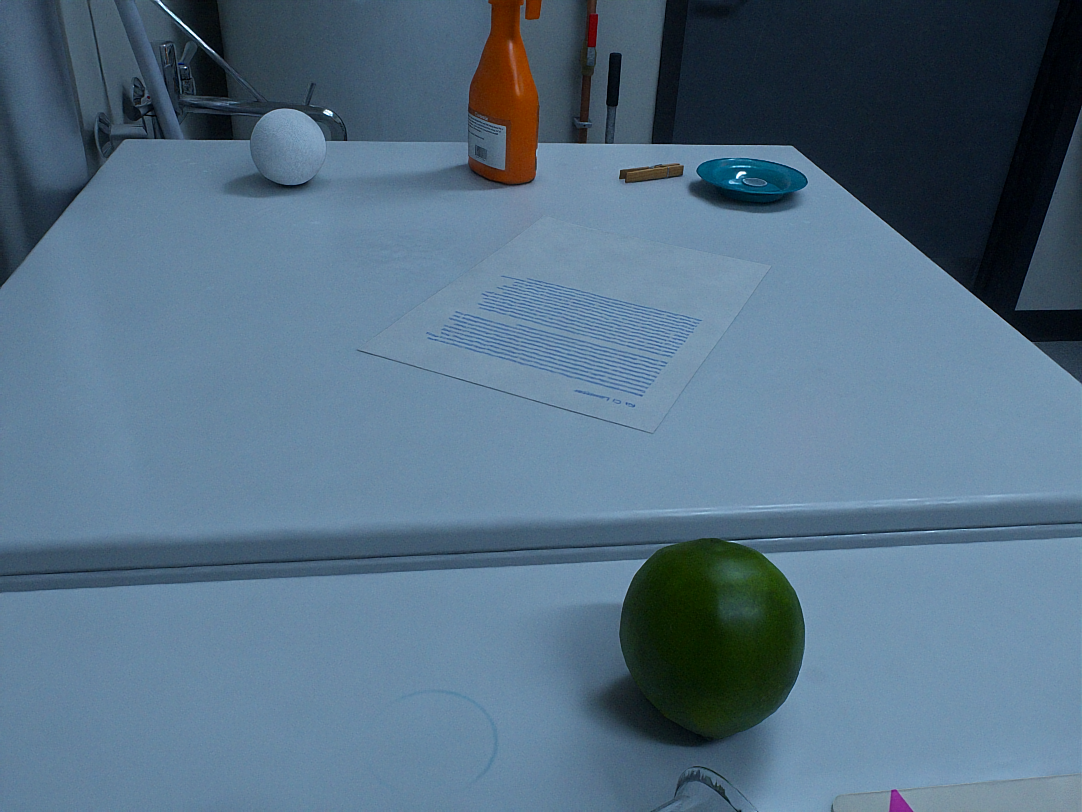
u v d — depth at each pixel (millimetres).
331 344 653
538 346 663
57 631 416
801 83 2619
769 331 702
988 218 2908
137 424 557
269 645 415
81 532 473
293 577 454
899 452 571
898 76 2645
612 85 2286
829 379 644
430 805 351
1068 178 2733
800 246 852
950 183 2831
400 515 496
